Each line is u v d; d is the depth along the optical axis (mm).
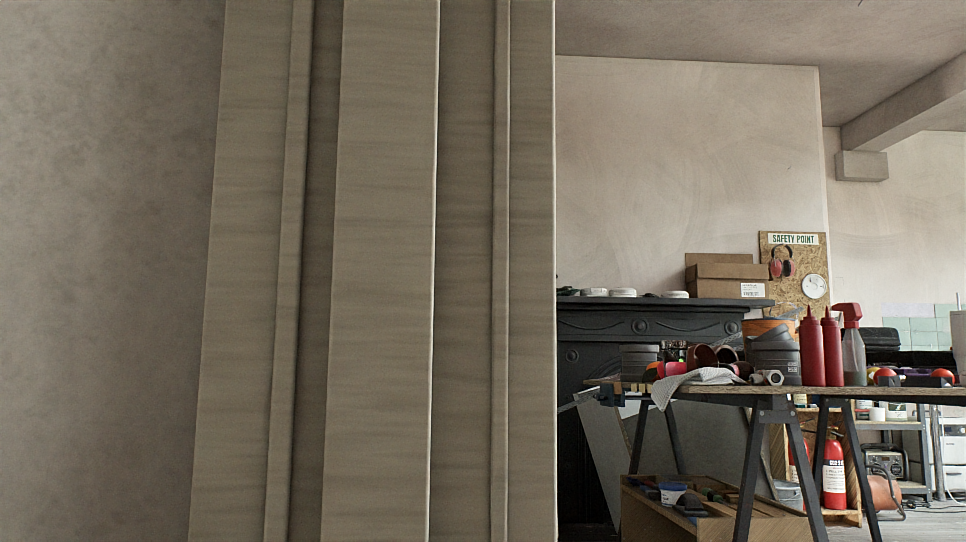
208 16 286
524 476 241
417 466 227
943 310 5016
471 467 240
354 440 227
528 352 247
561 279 3859
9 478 255
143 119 278
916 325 4985
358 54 246
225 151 250
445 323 246
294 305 240
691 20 3638
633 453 2652
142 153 276
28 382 260
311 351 242
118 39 282
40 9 281
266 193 249
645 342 3819
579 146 3981
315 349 242
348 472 225
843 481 3647
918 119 4413
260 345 241
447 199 253
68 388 261
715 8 3517
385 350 232
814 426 3825
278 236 247
